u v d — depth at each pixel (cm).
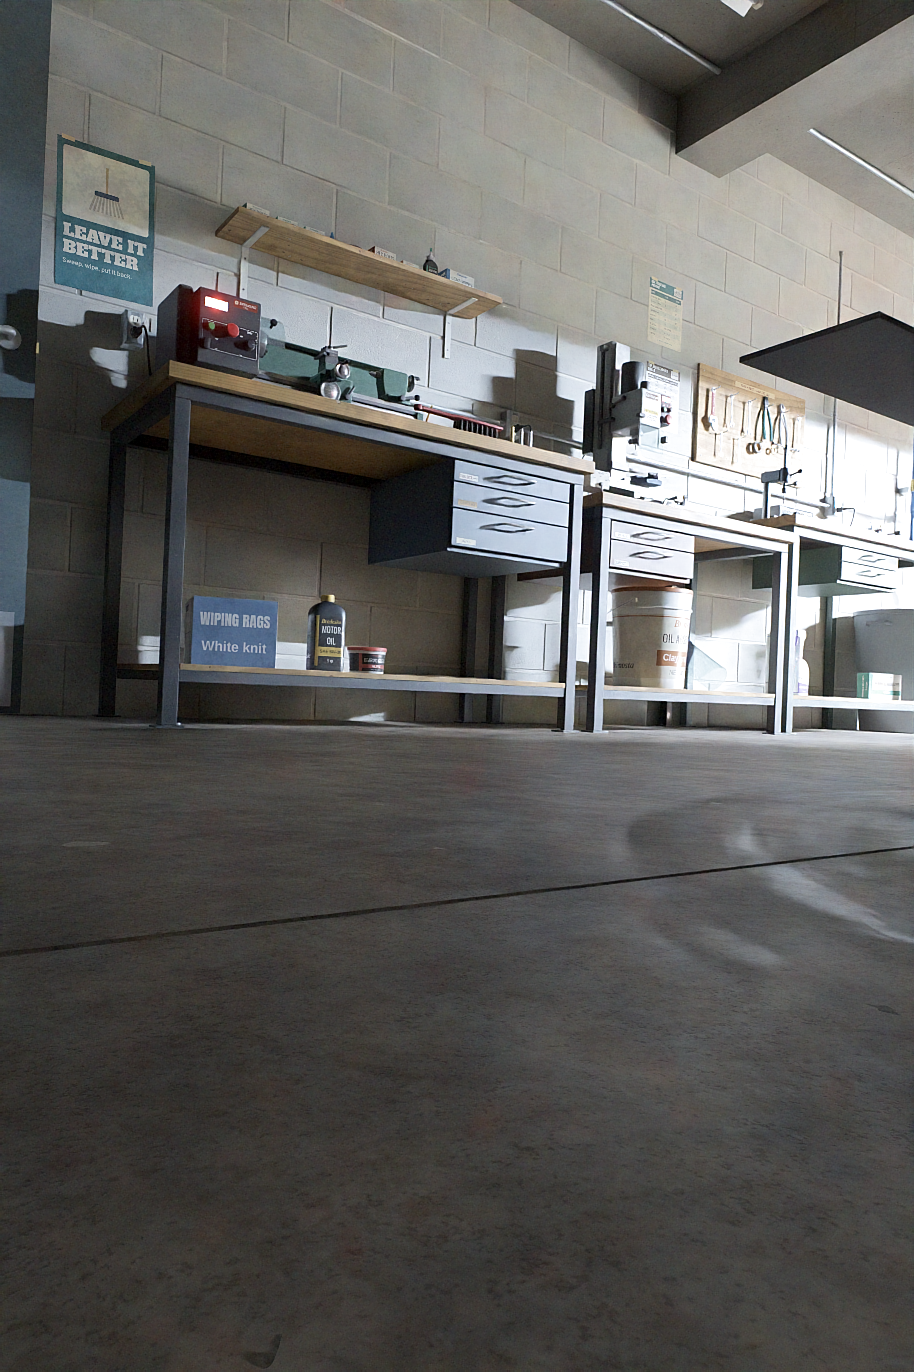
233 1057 30.0
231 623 255.9
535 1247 20.4
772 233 455.6
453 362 348.3
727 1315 18.4
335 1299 18.4
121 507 274.9
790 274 464.4
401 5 332.4
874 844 82.6
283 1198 21.9
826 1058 32.0
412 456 291.8
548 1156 24.4
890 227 515.1
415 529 291.6
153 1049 30.4
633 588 339.6
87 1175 22.5
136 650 283.1
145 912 48.0
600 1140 25.4
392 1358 16.8
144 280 282.2
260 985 37.2
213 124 293.8
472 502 279.4
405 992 37.1
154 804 89.1
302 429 266.1
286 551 310.9
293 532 312.2
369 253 304.2
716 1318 18.3
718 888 60.3
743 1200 22.7
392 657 335.4
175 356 252.0
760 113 383.6
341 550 322.7
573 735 281.3
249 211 280.3
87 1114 25.7
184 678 230.2
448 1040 32.2
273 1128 25.3
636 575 322.5
